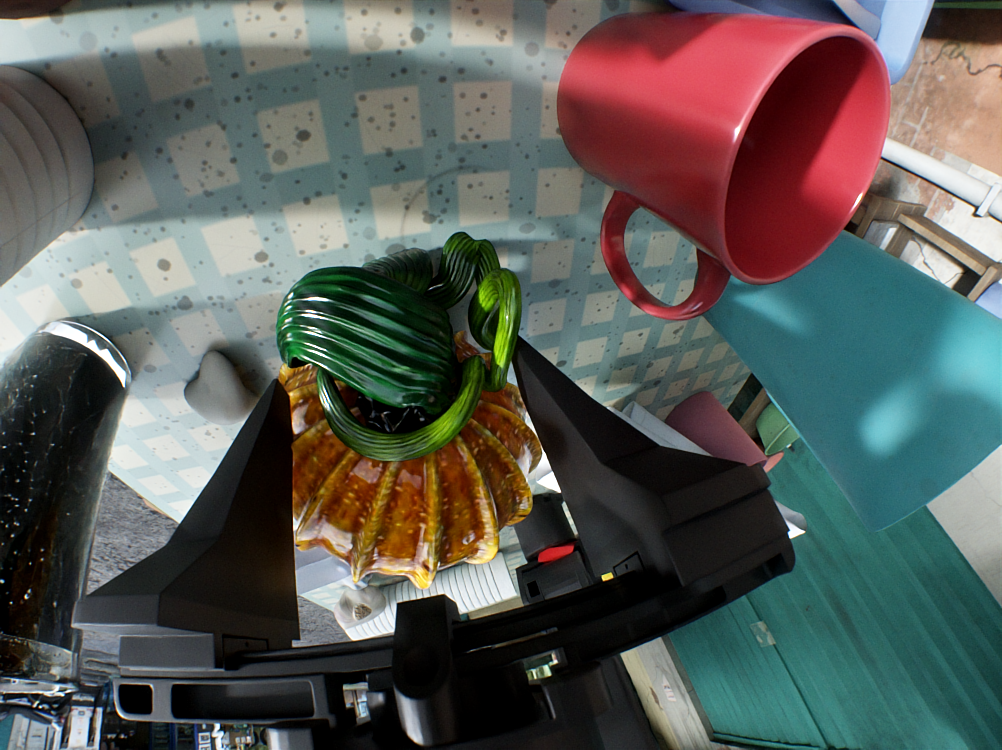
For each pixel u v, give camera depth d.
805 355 0.162
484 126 0.137
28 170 0.059
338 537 0.115
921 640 0.887
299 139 0.117
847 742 1.130
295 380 0.133
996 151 0.504
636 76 0.091
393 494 0.113
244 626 0.069
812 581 1.487
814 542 1.481
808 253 0.108
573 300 0.221
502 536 0.476
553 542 0.368
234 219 0.128
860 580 1.212
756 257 0.117
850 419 0.140
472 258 0.145
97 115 0.079
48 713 2.005
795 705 1.527
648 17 0.094
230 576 0.070
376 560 0.118
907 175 0.773
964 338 0.095
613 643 0.071
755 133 0.125
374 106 0.118
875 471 0.127
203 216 0.122
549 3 0.106
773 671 1.727
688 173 0.085
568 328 0.237
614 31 0.103
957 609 0.767
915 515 0.974
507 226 0.174
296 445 0.113
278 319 0.117
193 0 0.070
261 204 0.129
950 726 0.690
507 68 0.122
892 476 0.119
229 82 0.093
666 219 0.114
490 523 0.128
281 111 0.108
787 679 1.598
